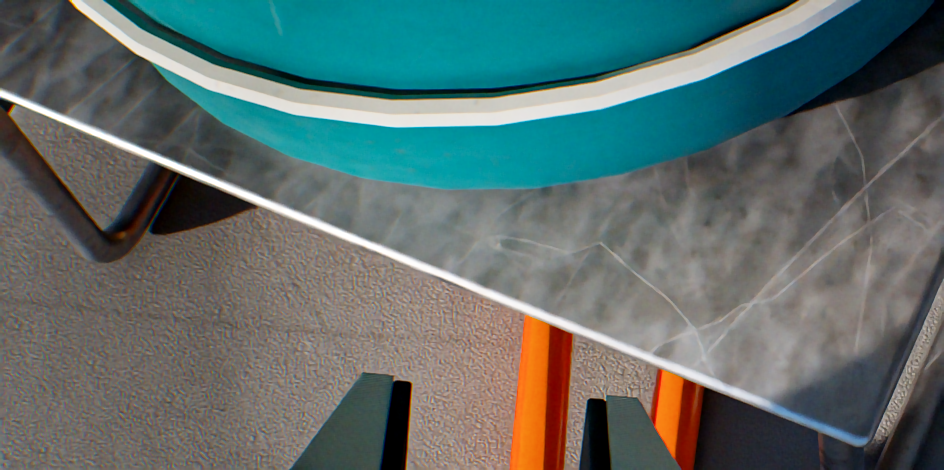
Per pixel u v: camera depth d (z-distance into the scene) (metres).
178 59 0.321
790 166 0.370
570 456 0.505
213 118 0.376
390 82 0.317
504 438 0.507
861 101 0.375
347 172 0.358
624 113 0.336
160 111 0.377
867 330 0.356
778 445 0.506
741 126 0.357
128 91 0.380
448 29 0.300
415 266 0.363
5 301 0.525
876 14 0.352
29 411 0.512
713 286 0.360
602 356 0.516
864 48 0.360
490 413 0.510
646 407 0.510
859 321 0.357
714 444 0.506
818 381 0.352
